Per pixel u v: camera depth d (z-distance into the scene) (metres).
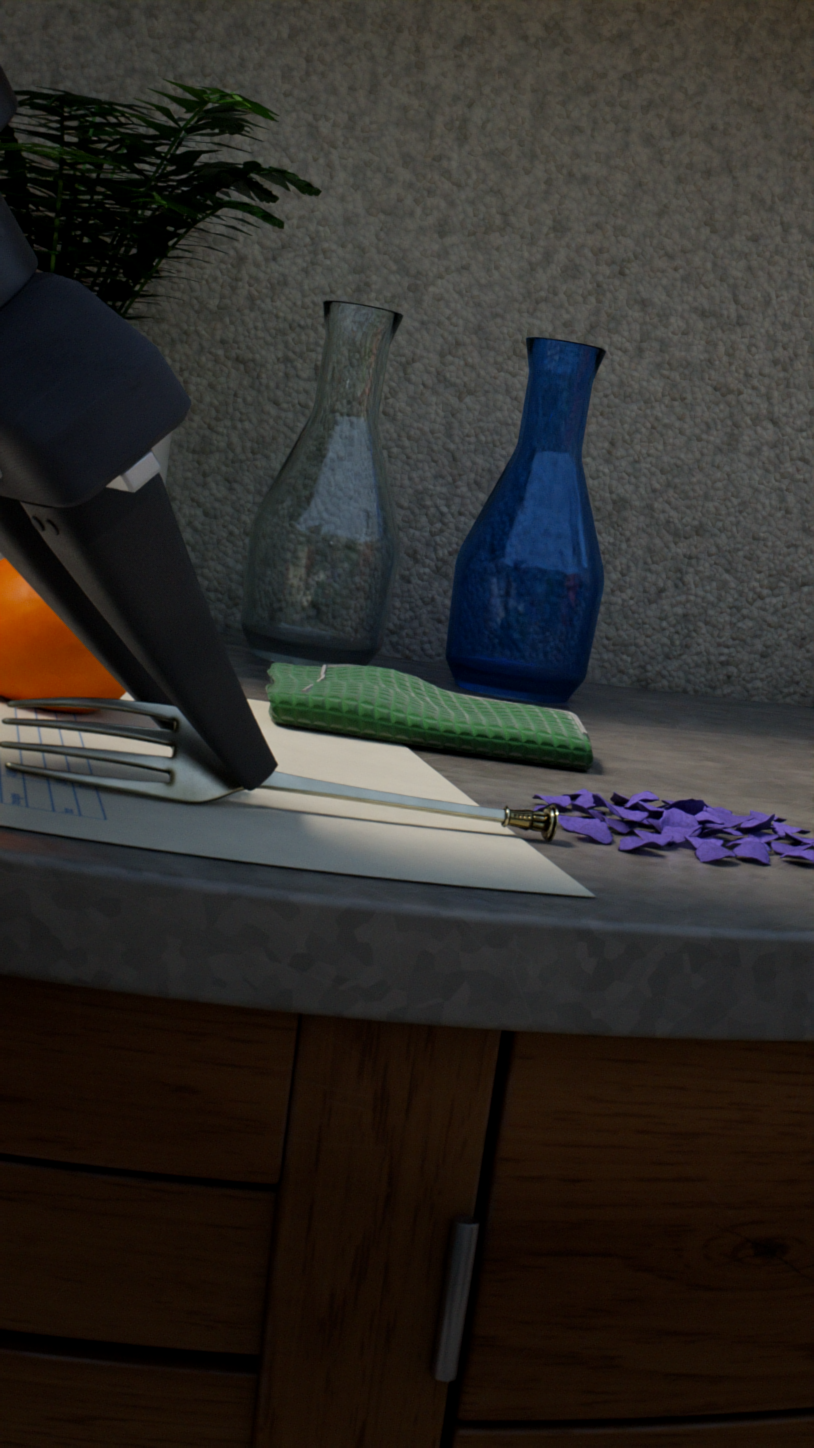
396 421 0.932
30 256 0.419
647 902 0.438
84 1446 0.373
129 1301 0.383
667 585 0.976
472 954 0.398
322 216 0.927
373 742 0.620
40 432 0.379
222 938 0.379
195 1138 0.391
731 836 0.551
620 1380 0.421
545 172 0.970
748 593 0.992
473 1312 0.410
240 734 0.458
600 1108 0.426
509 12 0.969
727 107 1.009
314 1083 0.402
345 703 0.618
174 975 0.374
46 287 0.407
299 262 0.921
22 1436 0.367
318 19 0.933
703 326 0.994
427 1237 0.407
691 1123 0.434
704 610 0.983
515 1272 0.414
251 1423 0.389
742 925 0.427
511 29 0.969
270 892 0.385
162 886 0.376
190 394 0.896
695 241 0.997
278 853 0.419
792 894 0.473
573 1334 0.417
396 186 0.941
